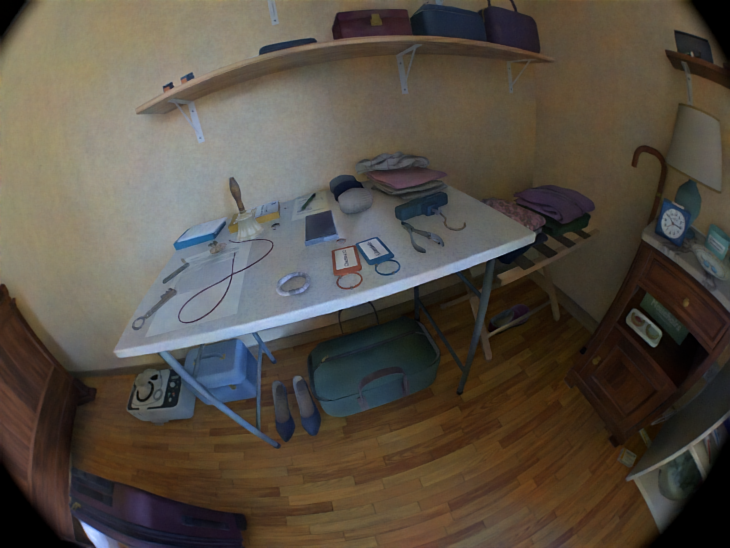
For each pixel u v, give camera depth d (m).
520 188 1.044
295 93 0.657
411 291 1.177
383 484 0.569
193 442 0.709
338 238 0.507
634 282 0.383
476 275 1.250
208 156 0.677
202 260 0.540
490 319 1.074
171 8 0.376
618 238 0.623
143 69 0.456
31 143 0.318
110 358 0.934
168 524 0.192
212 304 0.383
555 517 0.274
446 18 0.490
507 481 0.466
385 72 0.682
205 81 0.442
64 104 0.353
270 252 0.508
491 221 0.459
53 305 0.663
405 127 0.792
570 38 0.481
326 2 0.518
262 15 0.497
